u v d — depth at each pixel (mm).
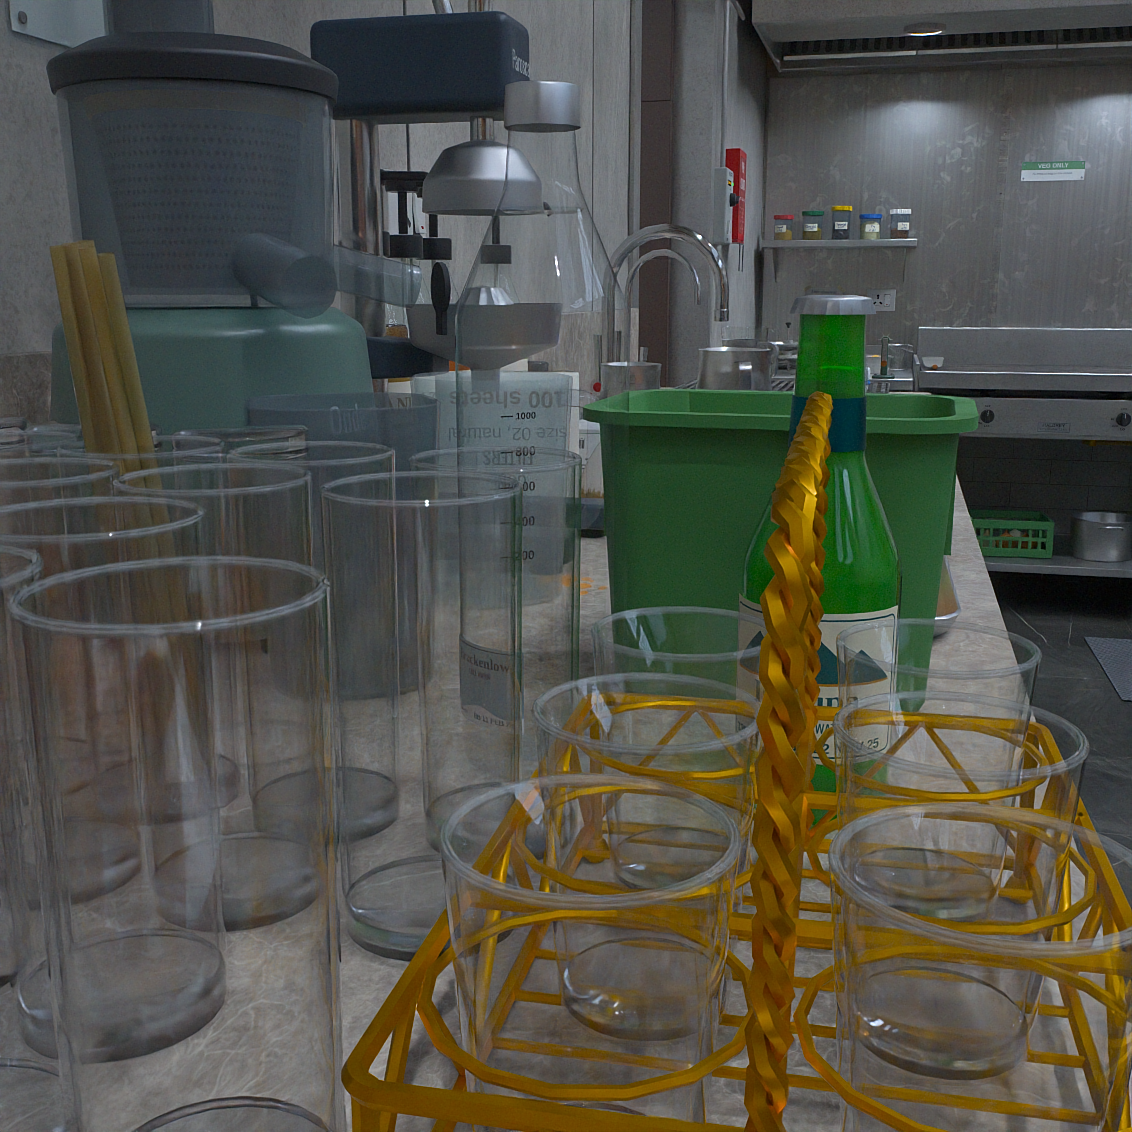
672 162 3678
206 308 740
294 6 1164
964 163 4941
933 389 5059
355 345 747
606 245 2459
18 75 808
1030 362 4948
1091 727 3460
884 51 4861
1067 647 4232
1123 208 4838
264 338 696
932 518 587
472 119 954
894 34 4490
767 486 597
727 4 3727
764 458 594
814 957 401
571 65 2131
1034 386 4405
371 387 775
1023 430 4452
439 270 810
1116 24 4318
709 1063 237
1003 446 5138
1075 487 5104
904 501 582
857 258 5113
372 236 991
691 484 607
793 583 196
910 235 5046
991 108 4877
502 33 912
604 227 2434
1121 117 4775
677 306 3778
